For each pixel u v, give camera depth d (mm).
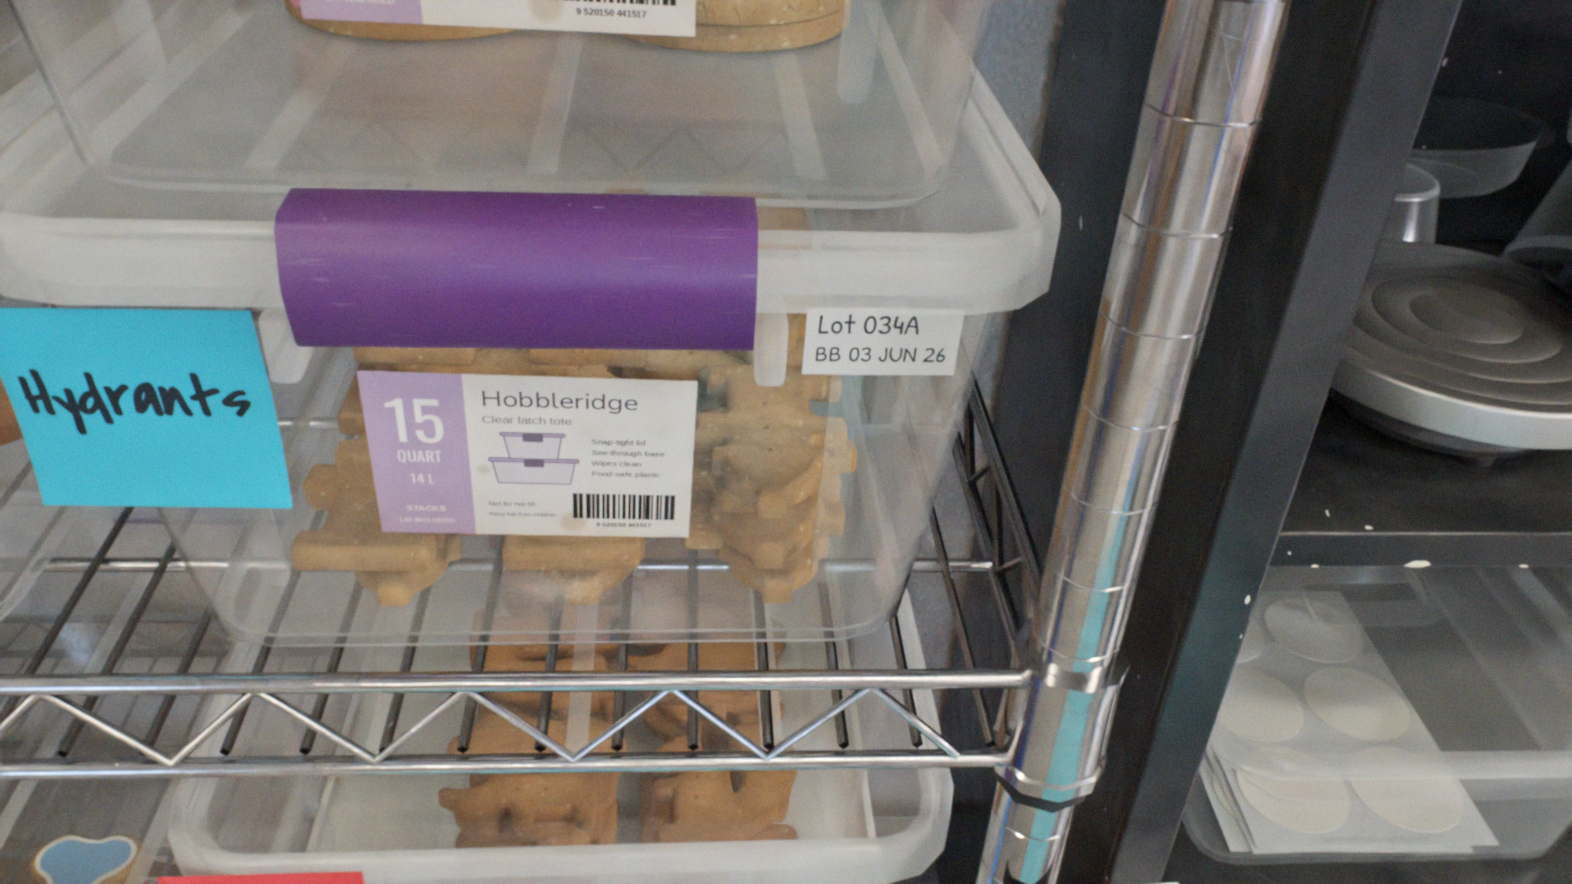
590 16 282
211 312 305
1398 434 580
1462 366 552
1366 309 593
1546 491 564
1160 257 283
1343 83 405
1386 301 601
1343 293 440
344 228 284
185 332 308
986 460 899
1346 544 534
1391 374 543
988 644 864
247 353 314
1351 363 553
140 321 305
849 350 327
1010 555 808
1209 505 504
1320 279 437
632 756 369
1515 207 780
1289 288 439
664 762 369
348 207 288
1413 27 389
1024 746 370
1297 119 434
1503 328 584
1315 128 422
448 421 333
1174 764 573
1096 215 645
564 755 365
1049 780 372
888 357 329
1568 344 575
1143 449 310
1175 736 562
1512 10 711
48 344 308
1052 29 729
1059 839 395
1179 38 260
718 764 371
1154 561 562
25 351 309
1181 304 288
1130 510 321
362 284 288
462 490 349
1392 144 410
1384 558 540
